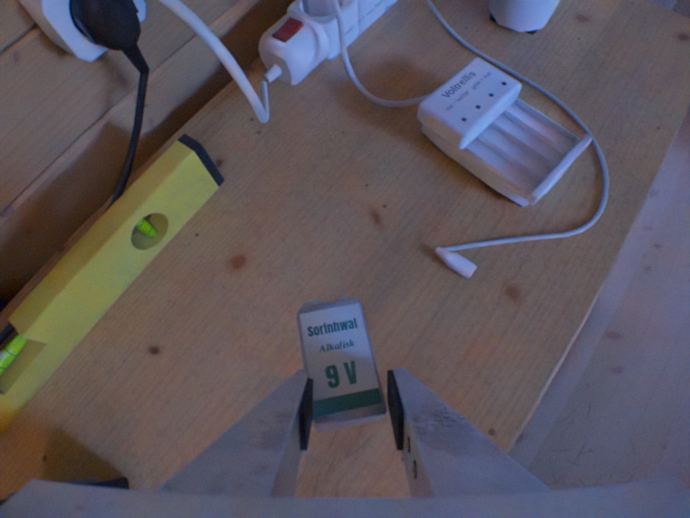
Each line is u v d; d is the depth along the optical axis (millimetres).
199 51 380
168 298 302
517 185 288
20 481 257
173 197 297
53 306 254
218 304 296
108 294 294
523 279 282
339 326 145
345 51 335
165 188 284
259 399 267
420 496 83
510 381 257
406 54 377
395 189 320
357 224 311
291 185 330
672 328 1018
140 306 301
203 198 326
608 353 1013
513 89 305
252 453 84
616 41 364
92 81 311
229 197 331
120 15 238
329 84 370
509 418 248
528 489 69
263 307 292
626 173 307
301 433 111
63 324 270
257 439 90
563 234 289
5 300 353
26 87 270
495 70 313
